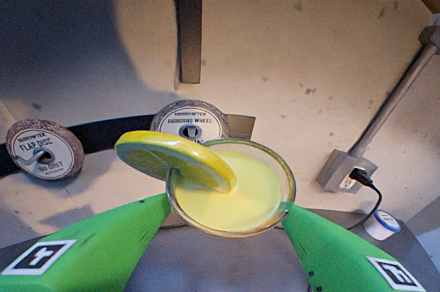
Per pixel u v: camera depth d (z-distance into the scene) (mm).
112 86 90
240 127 195
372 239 457
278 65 98
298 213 90
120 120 135
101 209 304
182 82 104
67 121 109
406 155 257
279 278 342
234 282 324
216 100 145
